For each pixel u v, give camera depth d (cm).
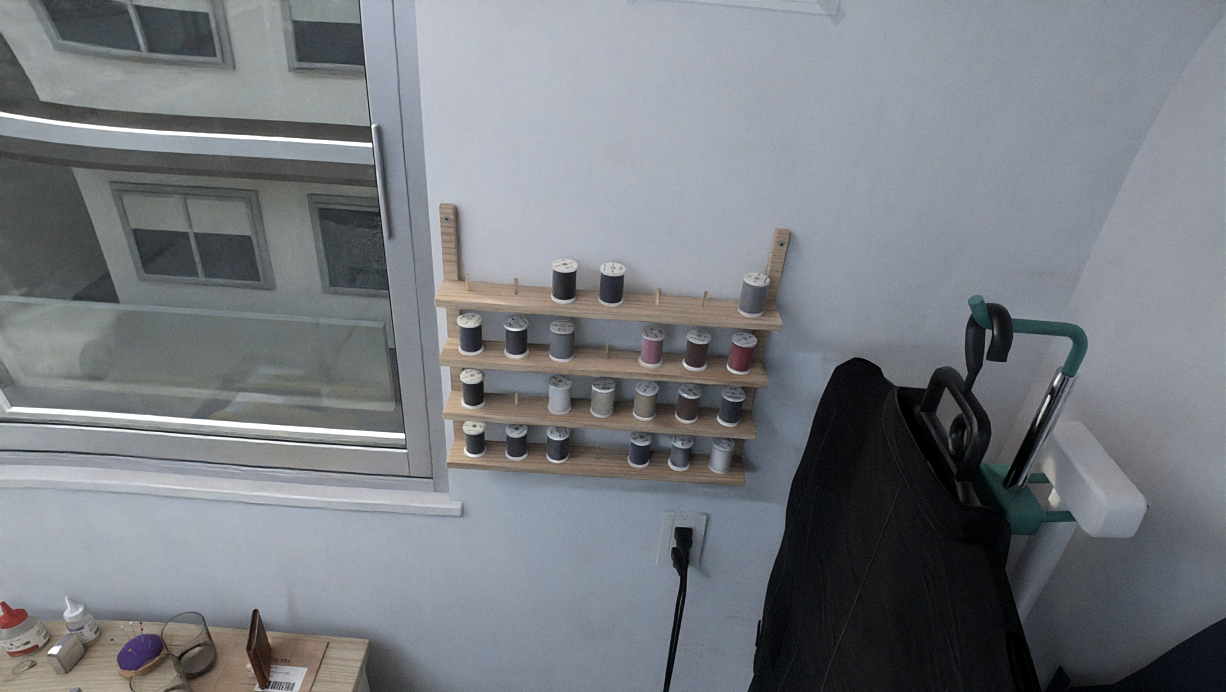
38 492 115.2
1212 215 73.3
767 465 110.5
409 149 86.0
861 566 76.7
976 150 83.7
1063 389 61.4
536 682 141.7
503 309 88.1
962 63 78.4
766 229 89.3
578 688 142.7
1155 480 77.6
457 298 87.8
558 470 102.4
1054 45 77.2
